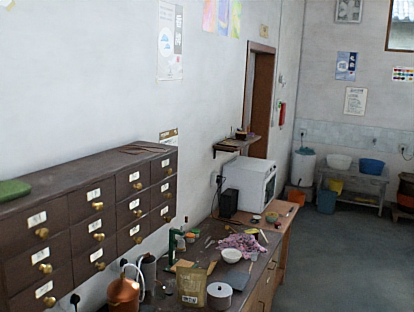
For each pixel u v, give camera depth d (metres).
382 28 4.930
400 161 5.201
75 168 1.290
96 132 1.509
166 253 2.241
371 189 5.456
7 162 1.128
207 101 2.516
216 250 2.310
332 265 3.709
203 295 1.739
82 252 1.192
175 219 2.325
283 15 4.174
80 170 1.270
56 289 1.098
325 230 4.539
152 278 1.774
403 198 4.808
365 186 5.485
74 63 1.332
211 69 2.499
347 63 5.224
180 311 1.708
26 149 1.190
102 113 1.526
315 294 3.205
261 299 2.326
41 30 1.169
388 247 4.133
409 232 4.553
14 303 0.951
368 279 3.462
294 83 5.352
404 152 5.146
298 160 5.466
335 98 5.401
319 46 5.335
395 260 3.837
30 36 1.133
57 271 1.093
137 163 1.424
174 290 1.871
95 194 1.213
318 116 5.562
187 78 2.192
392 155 5.231
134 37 1.646
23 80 1.137
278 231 2.621
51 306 1.042
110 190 1.289
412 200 4.726
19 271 0.956
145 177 1.494
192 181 2.482
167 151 1.633
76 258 1.168
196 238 2.459
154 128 1.931
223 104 2.804
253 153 4.328
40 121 1.228
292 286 3.319
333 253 3.961
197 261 2.165
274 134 4.584
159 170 1.592
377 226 4.710
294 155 5.542
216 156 2.828
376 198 5.282
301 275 3.508
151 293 1.834
